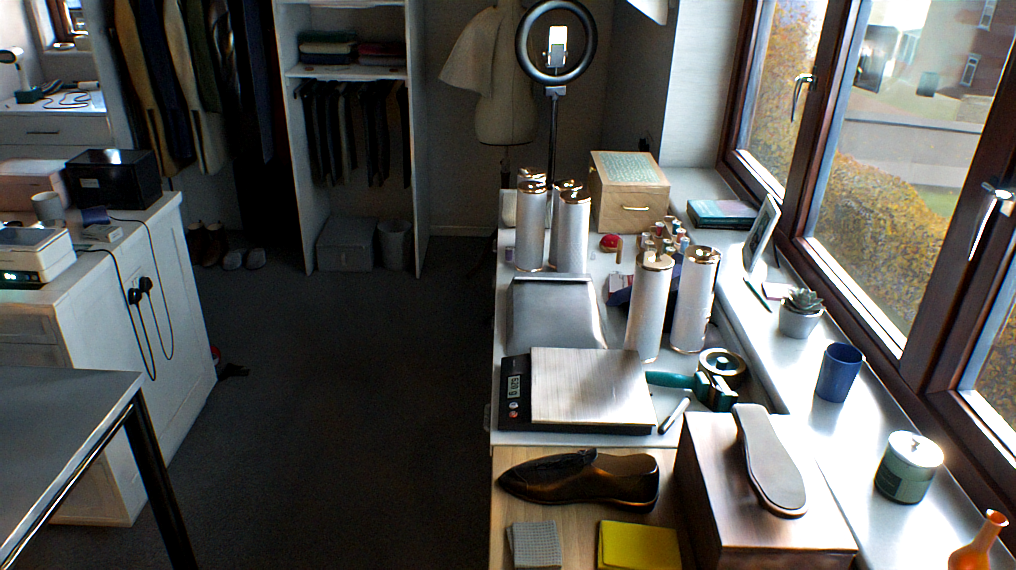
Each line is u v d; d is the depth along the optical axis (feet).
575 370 4.892
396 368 10.016
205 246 13.112
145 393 7.338
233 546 7.128
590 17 8.669
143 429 5.061
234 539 7.209
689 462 3.847
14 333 5.854
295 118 11.295
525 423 4.455
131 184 7.208
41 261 5.774
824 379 4.283
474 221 14.001
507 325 5.602
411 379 9.794
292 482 7.968
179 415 8.101
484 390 9.621
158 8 10.425
